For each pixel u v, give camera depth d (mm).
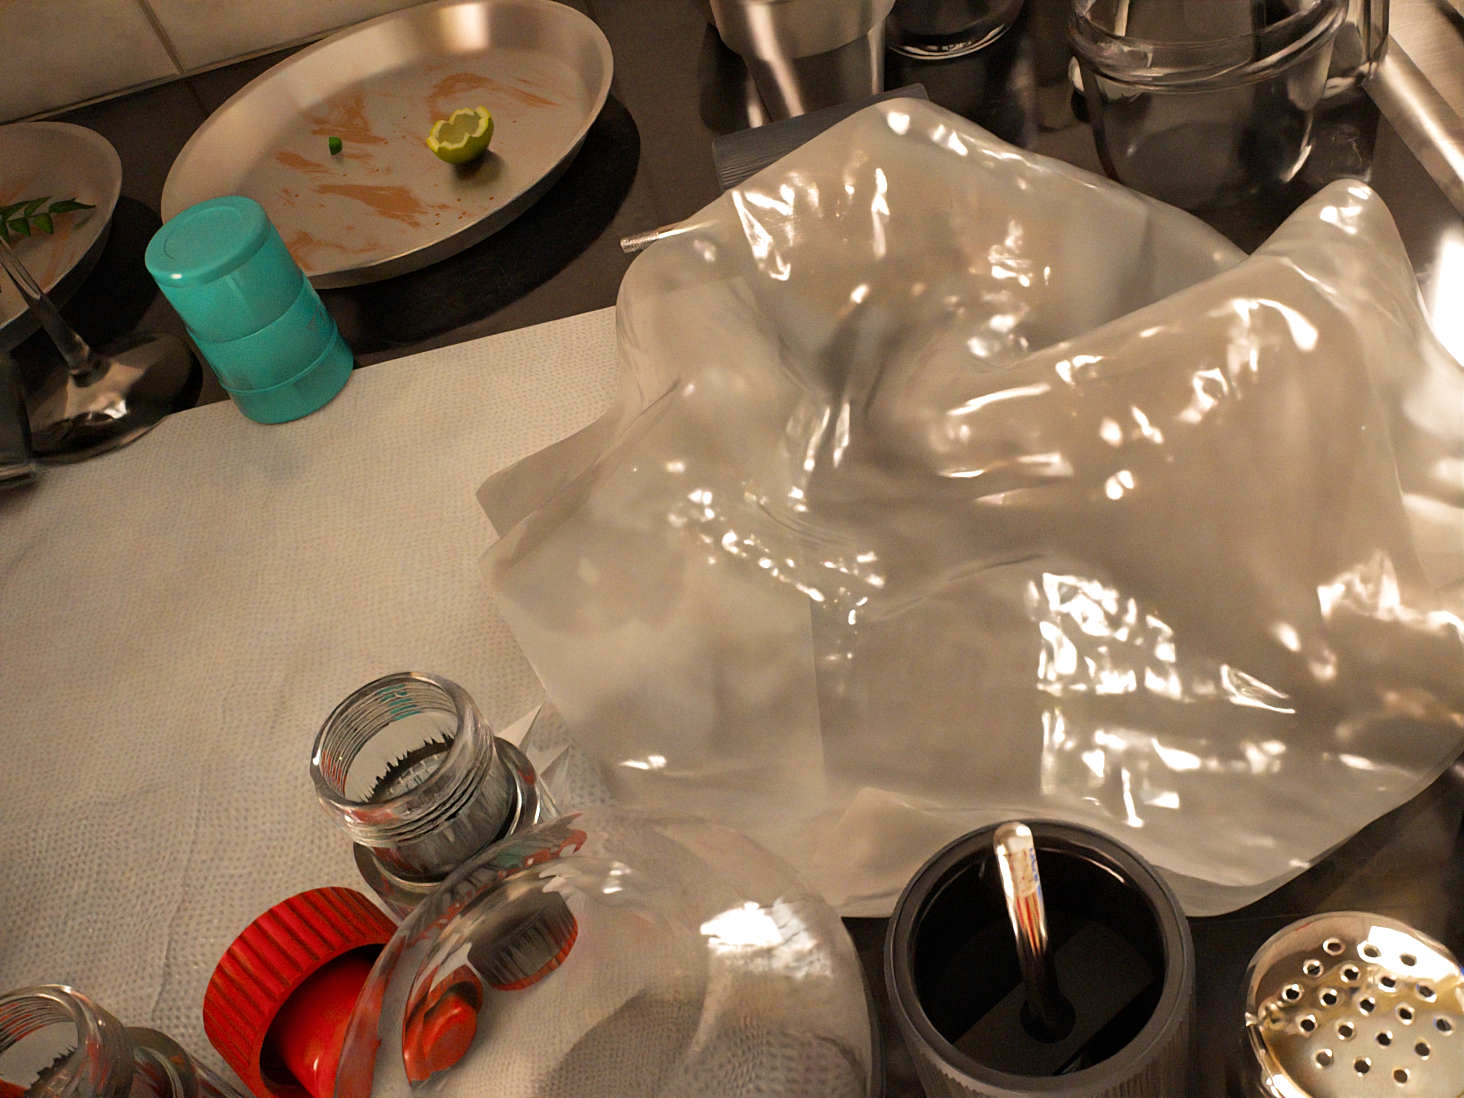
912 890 258
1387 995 221
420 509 460
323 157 624
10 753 432
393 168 604
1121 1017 274
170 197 595
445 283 541
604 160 571
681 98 589
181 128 675
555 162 542
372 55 659
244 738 410
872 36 496
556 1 671
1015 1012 268
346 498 472
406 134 620
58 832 405
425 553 446
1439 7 507
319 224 588
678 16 634
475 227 538
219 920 373
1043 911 233
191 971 364
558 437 468
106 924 381
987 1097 233
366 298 547
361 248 569
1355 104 485
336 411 504
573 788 375
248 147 637
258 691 423
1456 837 313
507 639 415
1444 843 313
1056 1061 260
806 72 495
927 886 258
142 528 487
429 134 616
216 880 381
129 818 402
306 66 653
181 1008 358
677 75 601
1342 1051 218
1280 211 459
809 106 508
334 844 381
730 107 575
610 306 508
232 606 448
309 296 490
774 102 515
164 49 699
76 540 491
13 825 410
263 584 451
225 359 483
